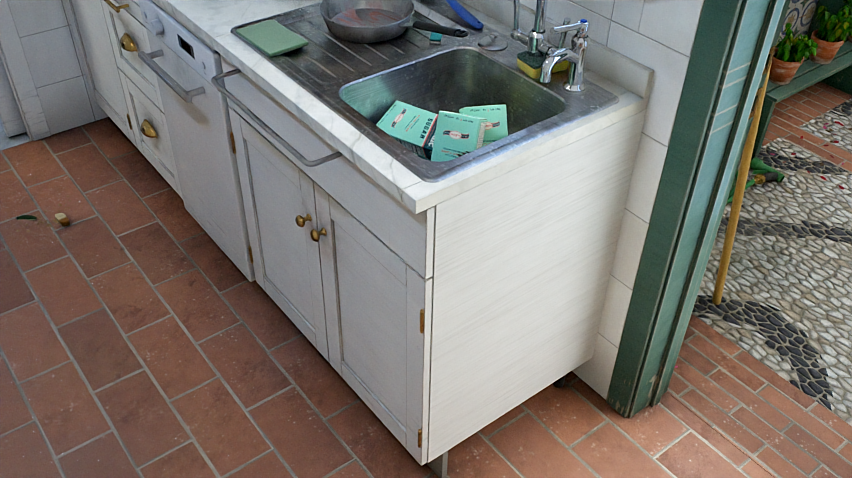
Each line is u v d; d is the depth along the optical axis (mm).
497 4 1918
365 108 1752
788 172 3061
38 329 2384
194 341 2358
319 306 2046
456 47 1830
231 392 2217
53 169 2999
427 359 1686
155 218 2789
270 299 2496
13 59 2933
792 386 2265
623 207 1858
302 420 2149
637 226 1858
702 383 2267
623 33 1671
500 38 1849
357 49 1826
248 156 2061
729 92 1564
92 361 2293
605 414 2181
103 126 3229
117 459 2048
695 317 2465
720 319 2460
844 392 2251
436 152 1634
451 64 1846
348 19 1929
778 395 2239
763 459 2078
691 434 2135
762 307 2503
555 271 1820
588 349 2145
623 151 1730
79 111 3194
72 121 3198
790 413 2192
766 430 2148
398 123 1743
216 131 2118
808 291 2562
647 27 1617
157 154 2754
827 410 2202
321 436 2111
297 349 2341
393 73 1755
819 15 3105
